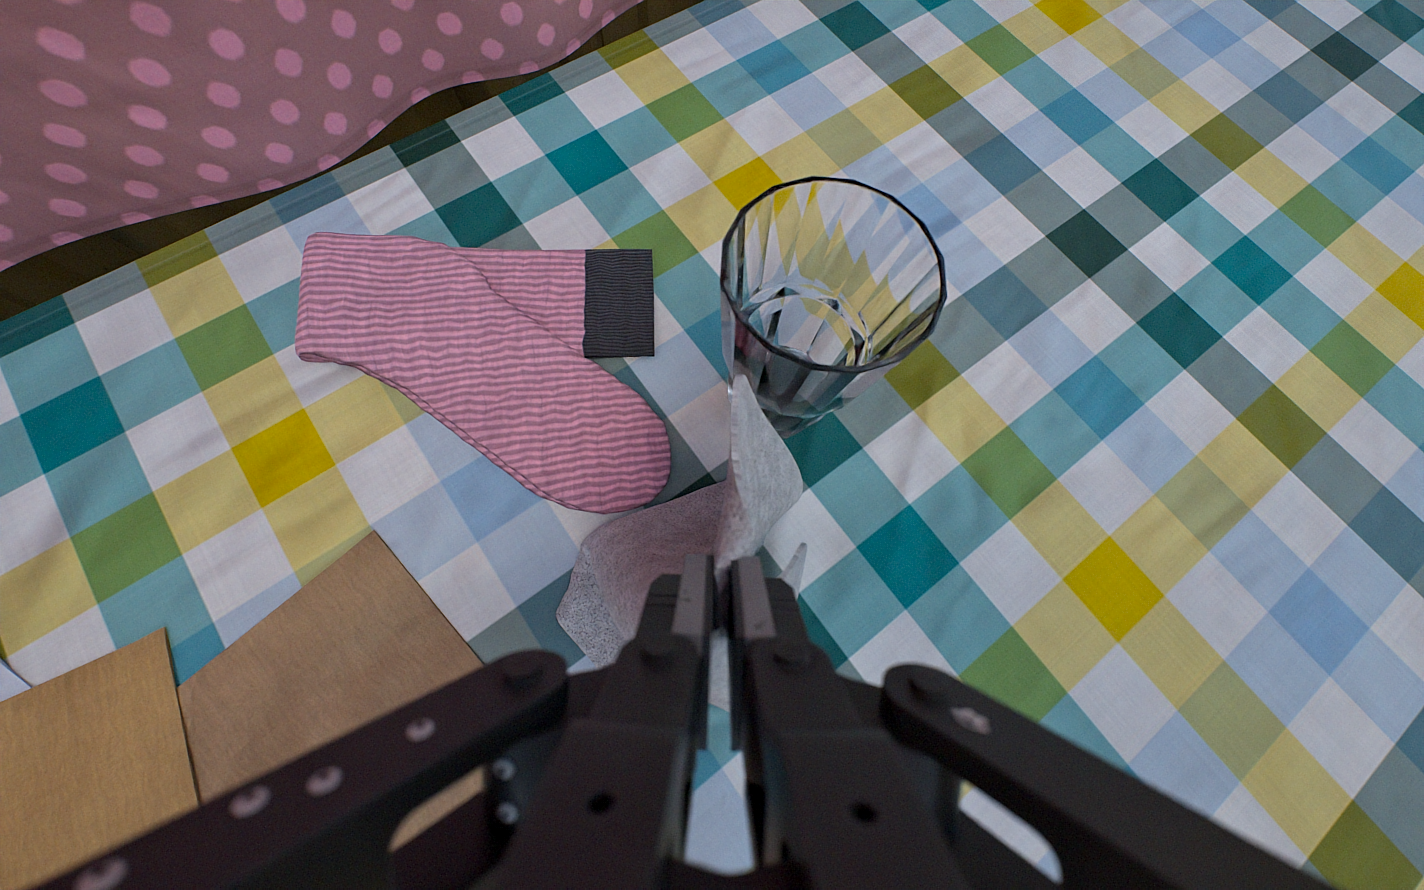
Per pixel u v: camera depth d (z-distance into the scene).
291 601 0.228
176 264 0.274
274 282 0.274
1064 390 0.280
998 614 0.243
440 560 0.237
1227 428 0.279
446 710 0.061
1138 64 0.358
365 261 0.259
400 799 0.051
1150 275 0.306
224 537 0.235
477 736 0.057
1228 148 0.339
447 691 0.064
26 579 0.226
